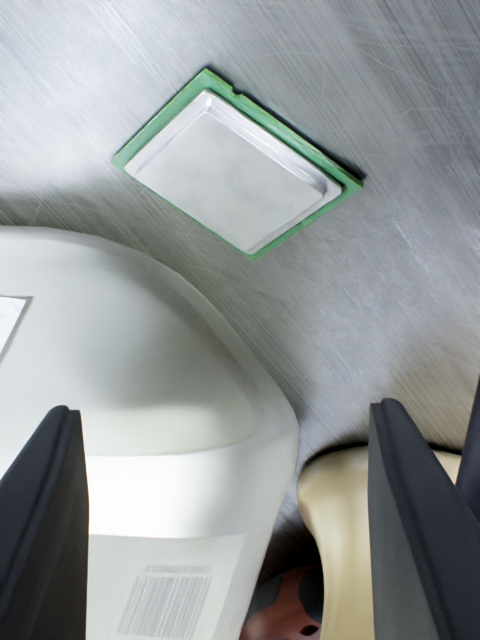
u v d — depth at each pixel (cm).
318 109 19.9
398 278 23.2
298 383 27.8
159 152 21.5
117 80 20.9
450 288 22.9
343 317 24.9
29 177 24.3
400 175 20.7
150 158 21.9
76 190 24.1
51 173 23.9
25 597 8.4
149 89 20.9
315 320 25.3
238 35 19.1
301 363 27.0
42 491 9.4
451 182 20.4
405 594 8.8
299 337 26.1
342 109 19.8
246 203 21.9
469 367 25.0
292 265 23.9
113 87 21.1
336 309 24.7
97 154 22.9
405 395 26.7
